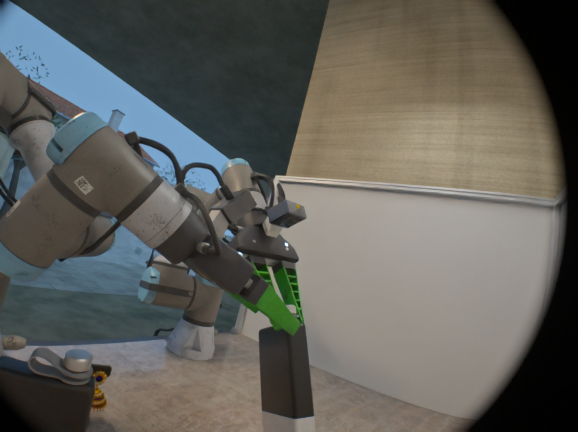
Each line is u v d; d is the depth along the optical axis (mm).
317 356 853
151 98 4311
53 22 2902
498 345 612
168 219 264
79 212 237
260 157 5556
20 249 215
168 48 2997
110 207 252
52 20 2866
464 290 702
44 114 354
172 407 434
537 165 712
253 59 2839
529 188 712
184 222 274
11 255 212
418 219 825
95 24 2829
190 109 4341
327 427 488
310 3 2010
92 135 234
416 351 717
